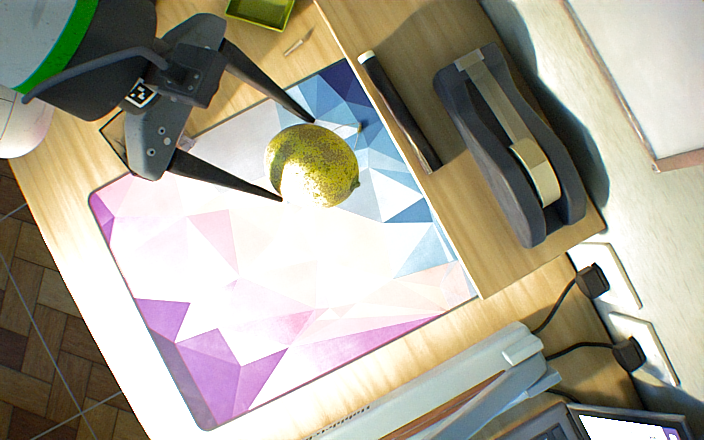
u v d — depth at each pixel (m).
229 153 0.882
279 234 0.878
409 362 0.874
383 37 0.687
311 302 0.875
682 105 0.401
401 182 0.881
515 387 0.755
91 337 1.748
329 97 0.885
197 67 0.417
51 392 1.742
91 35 0.406
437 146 0.683
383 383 0.873
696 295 0.550
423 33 0.687
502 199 0.650
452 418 0.719
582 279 0.748
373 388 0.872
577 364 0.874
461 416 0.715
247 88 0.886
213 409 0.870
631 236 0.635
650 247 0.601
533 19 0.589
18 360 1.745
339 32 0.687
